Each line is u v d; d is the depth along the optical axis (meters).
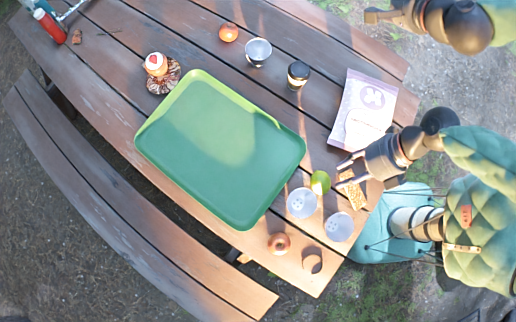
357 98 0.754
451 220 0.598
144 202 1.024
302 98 0.823
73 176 1.067
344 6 1.883
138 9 0.991
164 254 0.943
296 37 0.907
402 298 1.126
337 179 0.727
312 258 0.647
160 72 0.818
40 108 1.204
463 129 0.310
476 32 0.249
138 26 0.957
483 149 0.272
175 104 0.831
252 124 0.798
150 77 0.851
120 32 0.953
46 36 0.980
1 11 2.155
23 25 1.025
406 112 0.789
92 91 0.864
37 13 0.803
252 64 0.864
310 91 0.831
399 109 0.795
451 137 0.325
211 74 0.866
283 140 0.776
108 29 0.963
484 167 0.267
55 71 0.907
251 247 0.669
